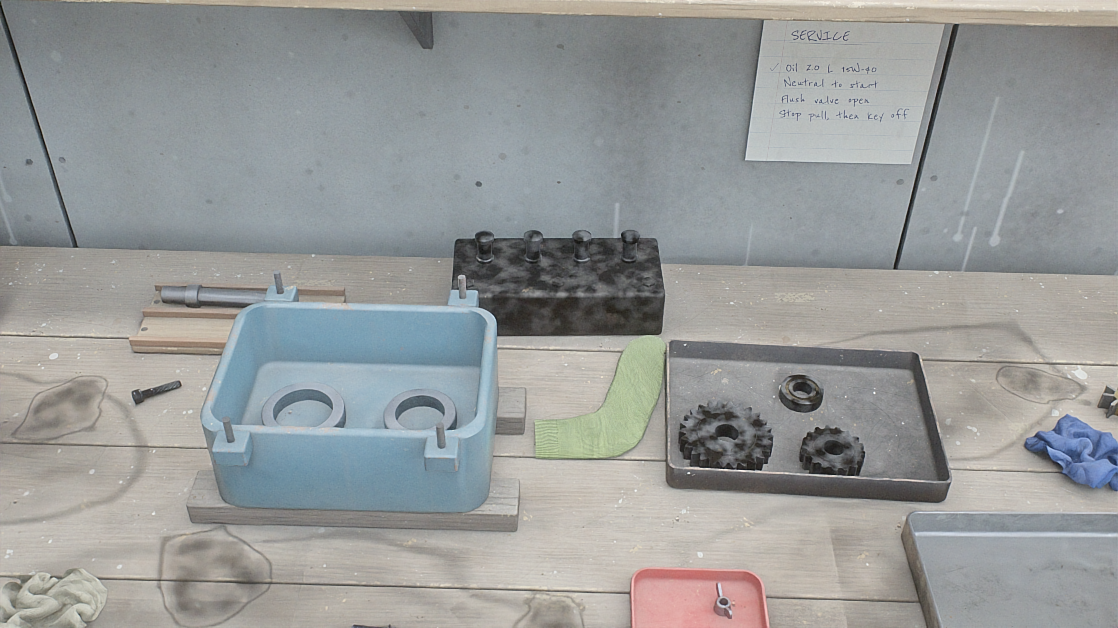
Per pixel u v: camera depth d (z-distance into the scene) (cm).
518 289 142.7
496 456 131.3
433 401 127.2
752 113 146.1
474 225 158.6
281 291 128.9
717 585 115.3
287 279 154.4
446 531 122.7
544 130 148.9
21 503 124.8
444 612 114.9
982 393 139.7
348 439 113.5
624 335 146.8
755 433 130.8
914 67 141.6
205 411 115.1
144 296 151.3
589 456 130.4
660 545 121.7
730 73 143.2
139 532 122.0
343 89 145.8
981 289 155.0
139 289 152.3
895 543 122.4
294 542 121.3
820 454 128.2
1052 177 151.6
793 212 156.0
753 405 137.2
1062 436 130.3
